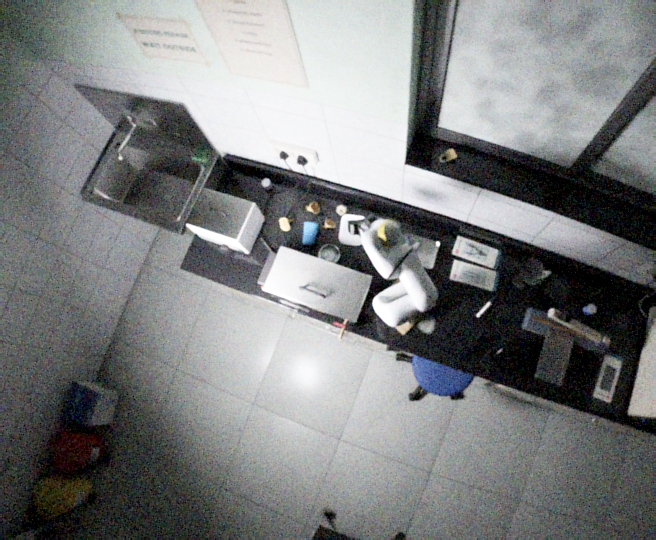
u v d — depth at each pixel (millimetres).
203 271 1911
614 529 2126
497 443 2357
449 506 2296
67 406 2404
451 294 1757
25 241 1858
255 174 2007
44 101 1694
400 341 1733
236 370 2649
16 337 1961
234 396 2608
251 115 1546
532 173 1389
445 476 2346
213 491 2468
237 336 2704
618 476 2203
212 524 2414
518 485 2276
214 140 1890
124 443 2605
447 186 1537
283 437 2512
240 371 2645
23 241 1846
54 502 2222
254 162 1987
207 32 1126
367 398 2517
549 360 1572
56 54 1518
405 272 1227
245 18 1016
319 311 1724
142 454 2574
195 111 1661
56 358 2301
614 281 1612
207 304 2782
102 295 2576
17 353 1993
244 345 2684
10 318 1893
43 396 2262
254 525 2389
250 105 1475
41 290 2053
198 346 2717
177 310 2797
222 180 2021
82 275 2340
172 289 2840
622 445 2246
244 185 1999
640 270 1497
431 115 1315
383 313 1329
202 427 2579
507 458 2326
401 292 1484
